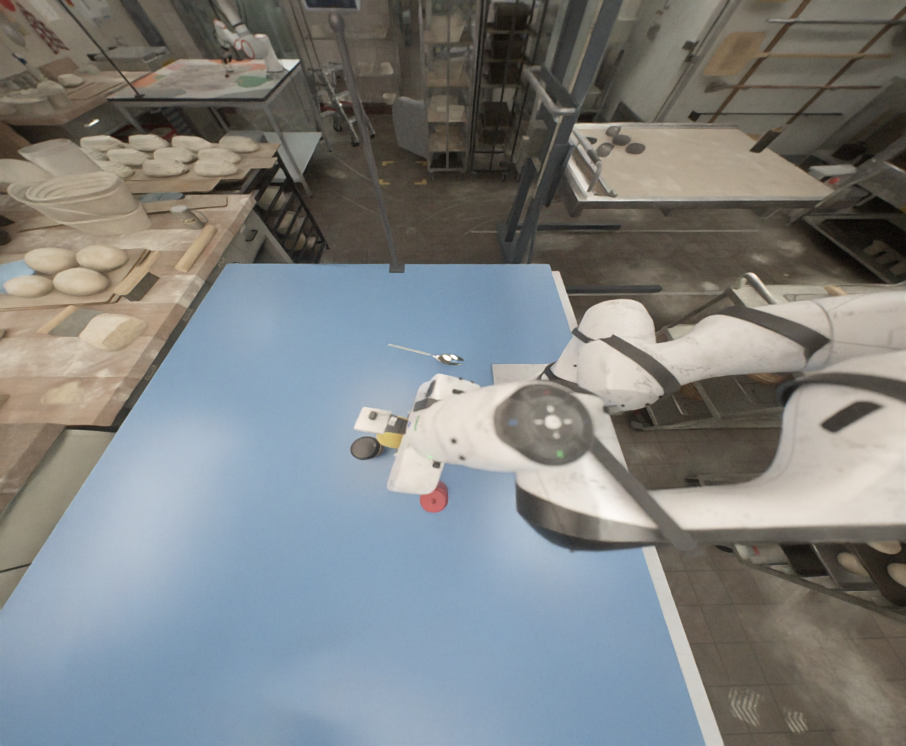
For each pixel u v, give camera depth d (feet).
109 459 2.113
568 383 0.827
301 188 9.947
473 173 10.693
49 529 2.180
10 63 6.932
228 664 1.528
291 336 2.771
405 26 11.250
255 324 2.851
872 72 8.794
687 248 8.231
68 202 3.300
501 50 7.175
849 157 9.953
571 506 0.649
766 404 3.533
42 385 2.592
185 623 1.617
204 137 10.322
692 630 3.689
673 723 1.428
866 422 0.510
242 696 1.465
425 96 7.845
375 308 2.988
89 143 5.095
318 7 1.395
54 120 6.245
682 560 4.102
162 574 1.739
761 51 8.285
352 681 1.498
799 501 0.529
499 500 1.984
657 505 0.603
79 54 8.284
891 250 7.020
